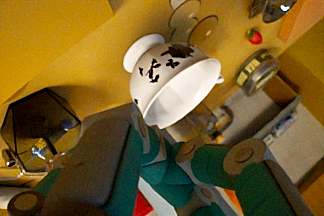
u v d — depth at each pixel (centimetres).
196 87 33.7
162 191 14.0
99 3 20.3
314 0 49.0
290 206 7.2
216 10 35.2
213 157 11.3
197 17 33.7
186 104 34.1
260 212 7.6
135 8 25.8
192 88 33.9
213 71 31.2
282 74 222.0
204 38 38.8
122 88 35.0
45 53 20.4
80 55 25.8
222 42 43.5
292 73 207.0
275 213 7.2
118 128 8.0
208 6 33.3
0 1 14.6
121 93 35.7
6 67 18.7
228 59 50.4
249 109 231.9
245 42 49.5
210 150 11.7
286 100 206.7
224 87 61.0
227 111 234.4
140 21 27.7
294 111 225.3
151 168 12.8
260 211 7.6
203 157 11.7
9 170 31.3
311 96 204.3
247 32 46.7
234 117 231.9
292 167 212.1
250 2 39.2
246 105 233.4
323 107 198.7
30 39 18.4
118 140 7.5
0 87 19.6
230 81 60.6
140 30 28.8
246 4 38.9
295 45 191.4
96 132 7.7
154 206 36.4
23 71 20.1
